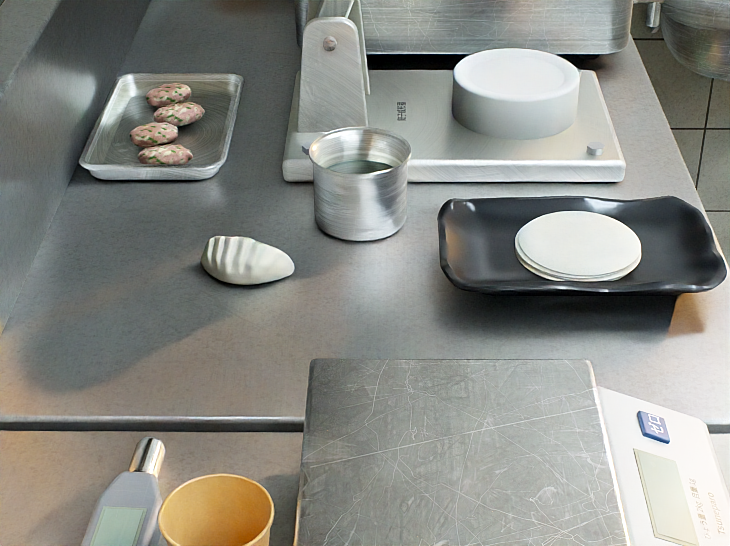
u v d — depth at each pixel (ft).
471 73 3.760
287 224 3.391
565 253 3.147
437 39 4.187
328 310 3.045
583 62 4.290
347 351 2.904
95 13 3.894
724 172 6.536
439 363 2.496
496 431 2.319
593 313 3.025
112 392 2.782
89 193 3.546
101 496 2.401
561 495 2.173
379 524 2.118
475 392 2.417
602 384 2.792
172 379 2.820
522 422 2.340
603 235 3.218
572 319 3.004
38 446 2.630
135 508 2.367
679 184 3.561
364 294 3.103
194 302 3.079
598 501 2.160
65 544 2.390
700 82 6.259
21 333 2.975
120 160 3.706
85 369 2.854
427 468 2.235
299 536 2.097
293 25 4.595
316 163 3.233
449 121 3.751
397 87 3.959
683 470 2.391
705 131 6.408
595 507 2.147
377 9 4.132
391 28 4.168
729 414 2.699
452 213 3.300
